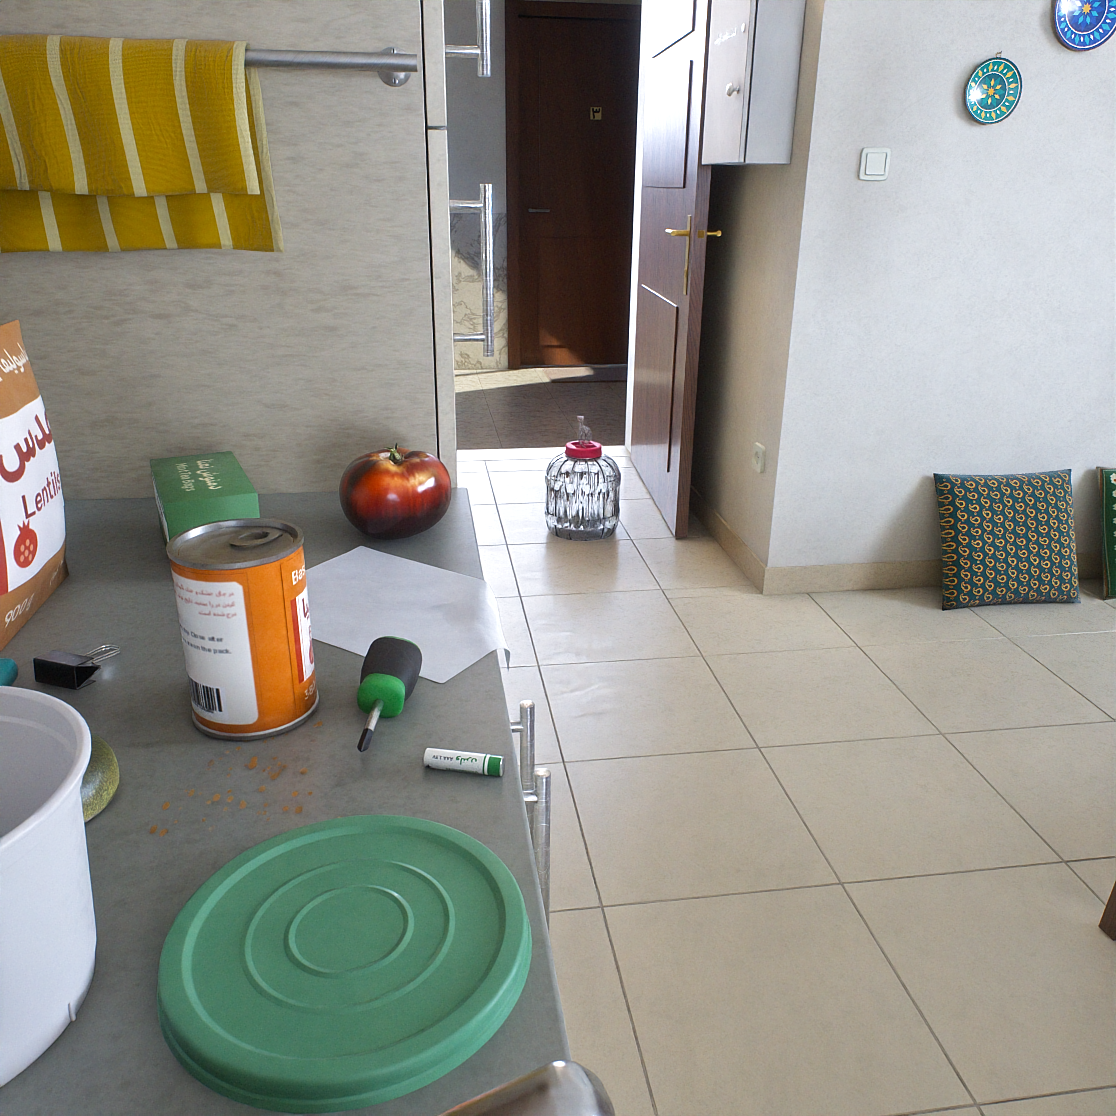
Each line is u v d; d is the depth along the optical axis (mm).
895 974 1536
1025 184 2595
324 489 963
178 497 731
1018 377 2805
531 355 6477
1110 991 1505
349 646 641
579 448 3307
